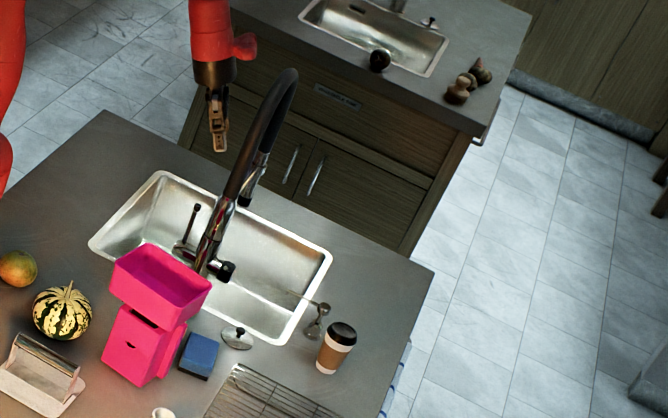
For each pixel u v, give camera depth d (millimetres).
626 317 4976
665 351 4348
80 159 2906
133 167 2950
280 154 4146
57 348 2326
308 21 4232
